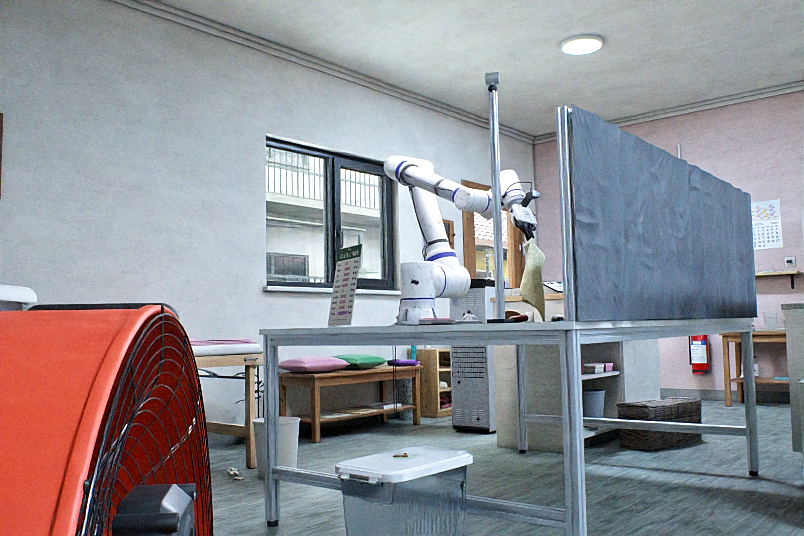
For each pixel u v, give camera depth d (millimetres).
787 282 6121
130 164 4223
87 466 399
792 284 6091
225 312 4662
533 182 7785
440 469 1912
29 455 402
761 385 6217
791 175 6137
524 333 2024
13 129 3723
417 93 6256
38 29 3854
